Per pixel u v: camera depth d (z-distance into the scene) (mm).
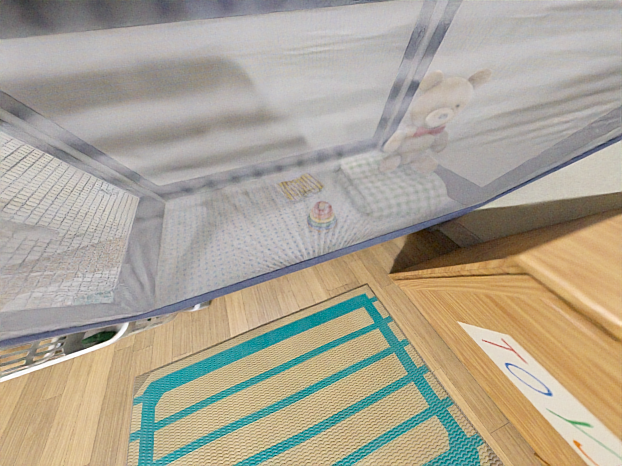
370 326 489
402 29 385
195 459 360
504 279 222
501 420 369
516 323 242
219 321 526
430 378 413
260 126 516
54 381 460
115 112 357
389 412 383
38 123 333
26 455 381
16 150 304
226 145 58
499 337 280
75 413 418
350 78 51
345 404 395
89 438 391
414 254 624
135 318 325
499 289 235
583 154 268
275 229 509
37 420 415
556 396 239
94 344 505
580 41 66
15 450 387
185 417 399
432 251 627
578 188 334
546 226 382
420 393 399
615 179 294
